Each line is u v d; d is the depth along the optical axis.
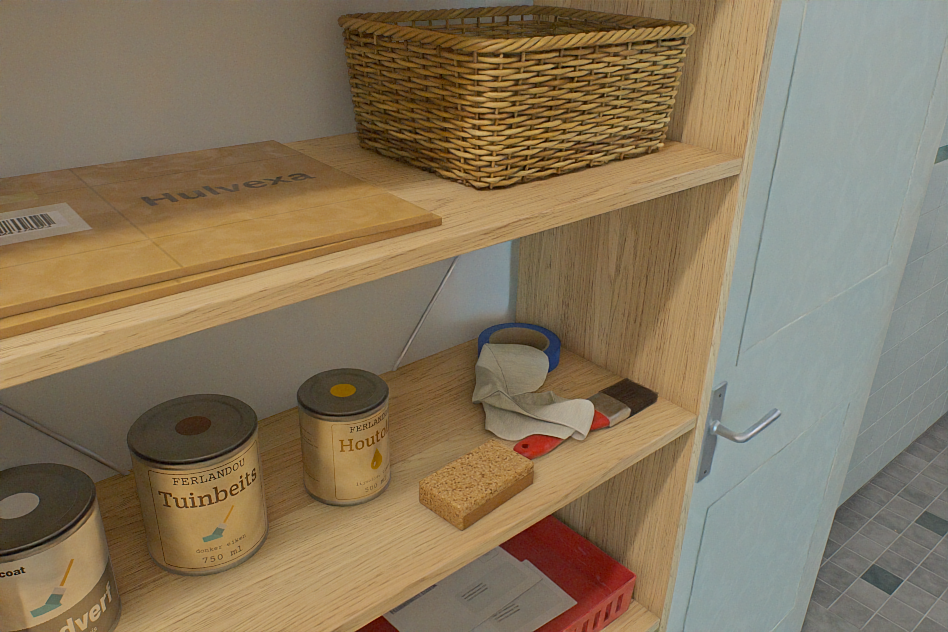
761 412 1.410
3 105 0.675
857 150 1.312
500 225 0.631
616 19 0.864
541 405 0.949
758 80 0.806
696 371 0.965
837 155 1.262
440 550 0.755
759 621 1.861
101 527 0.636
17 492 0.622
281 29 0.816
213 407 0.739
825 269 1.391
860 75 1.221
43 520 0.594
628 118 0.785
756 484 1.520
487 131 0.674
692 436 0.997
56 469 0.647
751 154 0.846
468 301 1.144
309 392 0.794
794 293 1.330
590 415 0.919
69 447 0.821
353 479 0.796
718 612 1.626
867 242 1.494
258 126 0.837
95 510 0.621
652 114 0.808
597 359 1.086
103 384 0.822
